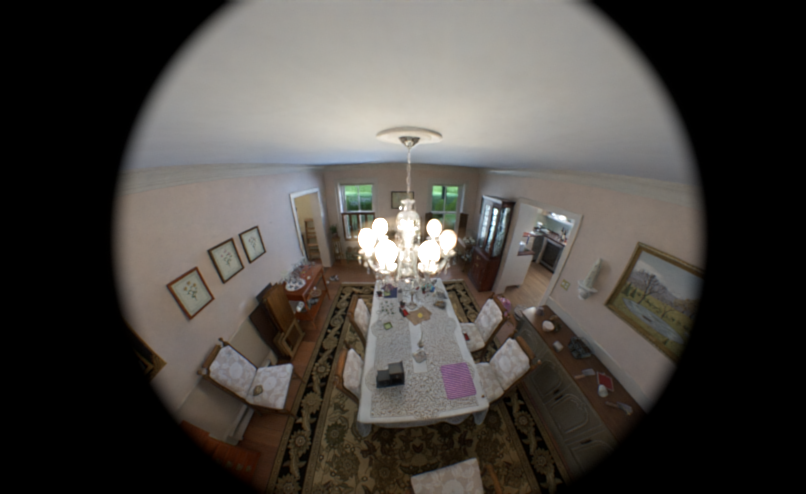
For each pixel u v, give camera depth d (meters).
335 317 2.578
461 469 0.664
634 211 0.874
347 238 4.247
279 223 2.108
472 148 1.153
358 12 0.119
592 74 0.153
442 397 1.016
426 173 3.784
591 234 1.311
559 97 0.256
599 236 1.221
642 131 0.237
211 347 0.904
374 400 0.987
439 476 0.634
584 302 1.342
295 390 1.423
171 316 0.637
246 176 1.435
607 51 0.100
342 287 3.336
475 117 0.498
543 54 0.154
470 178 3.896
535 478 0.644
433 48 0.190
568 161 0.986
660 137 0.216
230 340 1.101
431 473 0.660
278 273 2.051
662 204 0.648
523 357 1.095
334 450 0.950
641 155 0.387
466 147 1.137
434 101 0.401
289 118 0.453
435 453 0.983
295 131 0.618
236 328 1.225
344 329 2.370
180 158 0.548
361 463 0.882
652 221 0.731
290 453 0.836
